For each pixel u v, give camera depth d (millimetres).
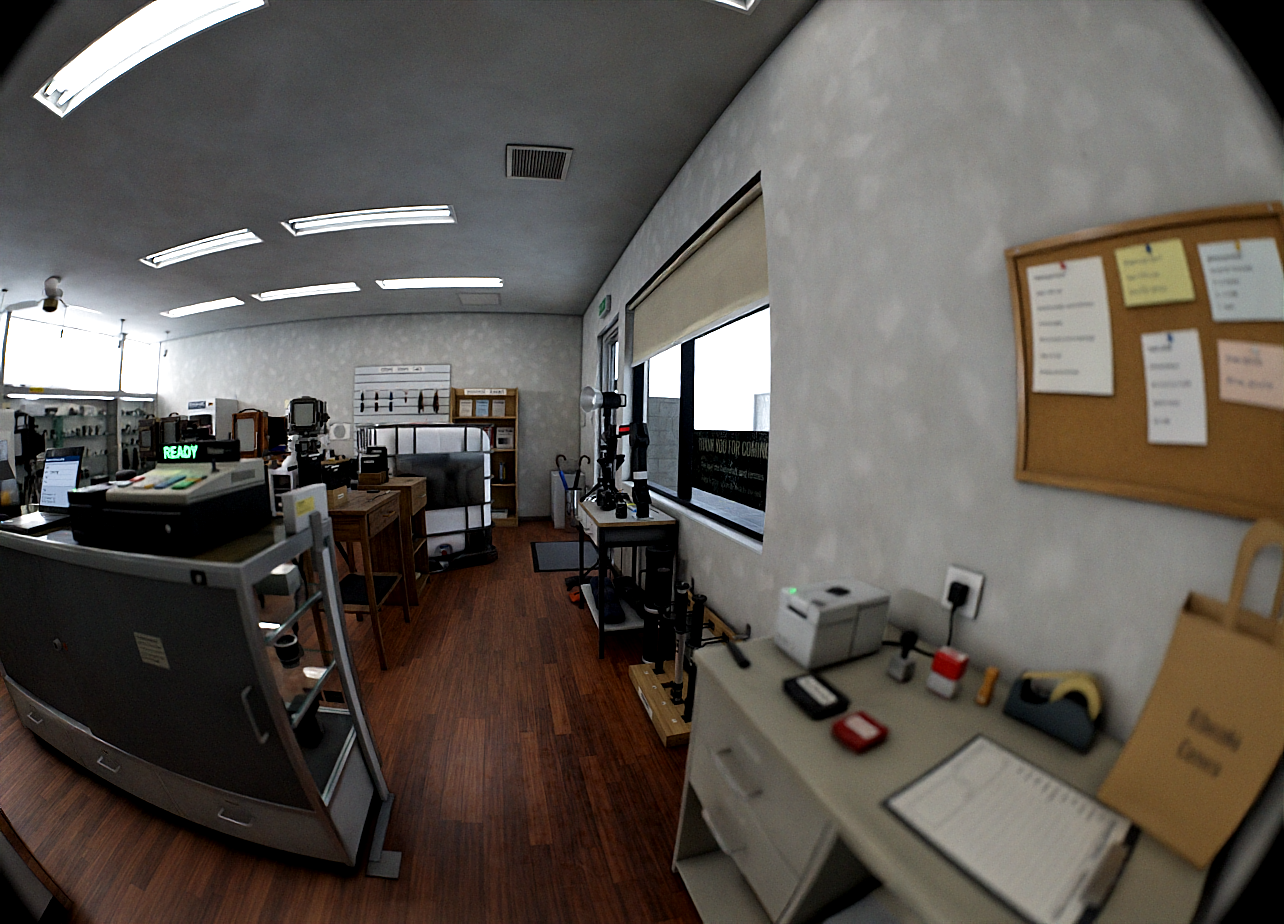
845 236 902
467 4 754
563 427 5266
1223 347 137
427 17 771
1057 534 447
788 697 585
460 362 4865
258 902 412
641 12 865
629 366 3164
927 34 443
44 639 334
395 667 1783
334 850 620
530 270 3538
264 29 518
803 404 1145
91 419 2441
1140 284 254
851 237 881
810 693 562
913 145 620
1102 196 271
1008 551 540
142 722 460
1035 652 456
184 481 578
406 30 805
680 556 2080
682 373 2236
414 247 2793
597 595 2366
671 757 1336
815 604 665
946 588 662
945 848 240
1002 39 289
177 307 2687
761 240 1382
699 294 1939
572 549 4066
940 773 352
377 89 1078
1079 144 269
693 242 1883
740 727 592
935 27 413
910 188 667
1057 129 295
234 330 3959
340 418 4542
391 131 1388
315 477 1664
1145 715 172
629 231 2766
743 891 695
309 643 1828
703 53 1057
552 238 2872
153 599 484
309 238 2266
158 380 3615
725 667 690
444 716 1479
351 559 2163
